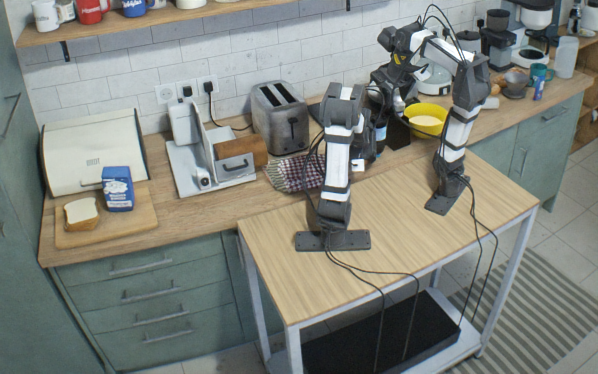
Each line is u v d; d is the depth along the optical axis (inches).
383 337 53.19
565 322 56.29
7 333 42.81
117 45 62.08
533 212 43.91
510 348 54.41
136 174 55.15
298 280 37.60
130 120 58.76
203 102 69.39
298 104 60.04
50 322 44.81
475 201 45.61
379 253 40.11
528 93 70.55
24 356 44.52
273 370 52.20
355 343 52.73
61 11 52.23
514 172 71.67
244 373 56.33
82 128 56.63
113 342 49.18
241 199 51.91
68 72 60.19
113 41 61.72
